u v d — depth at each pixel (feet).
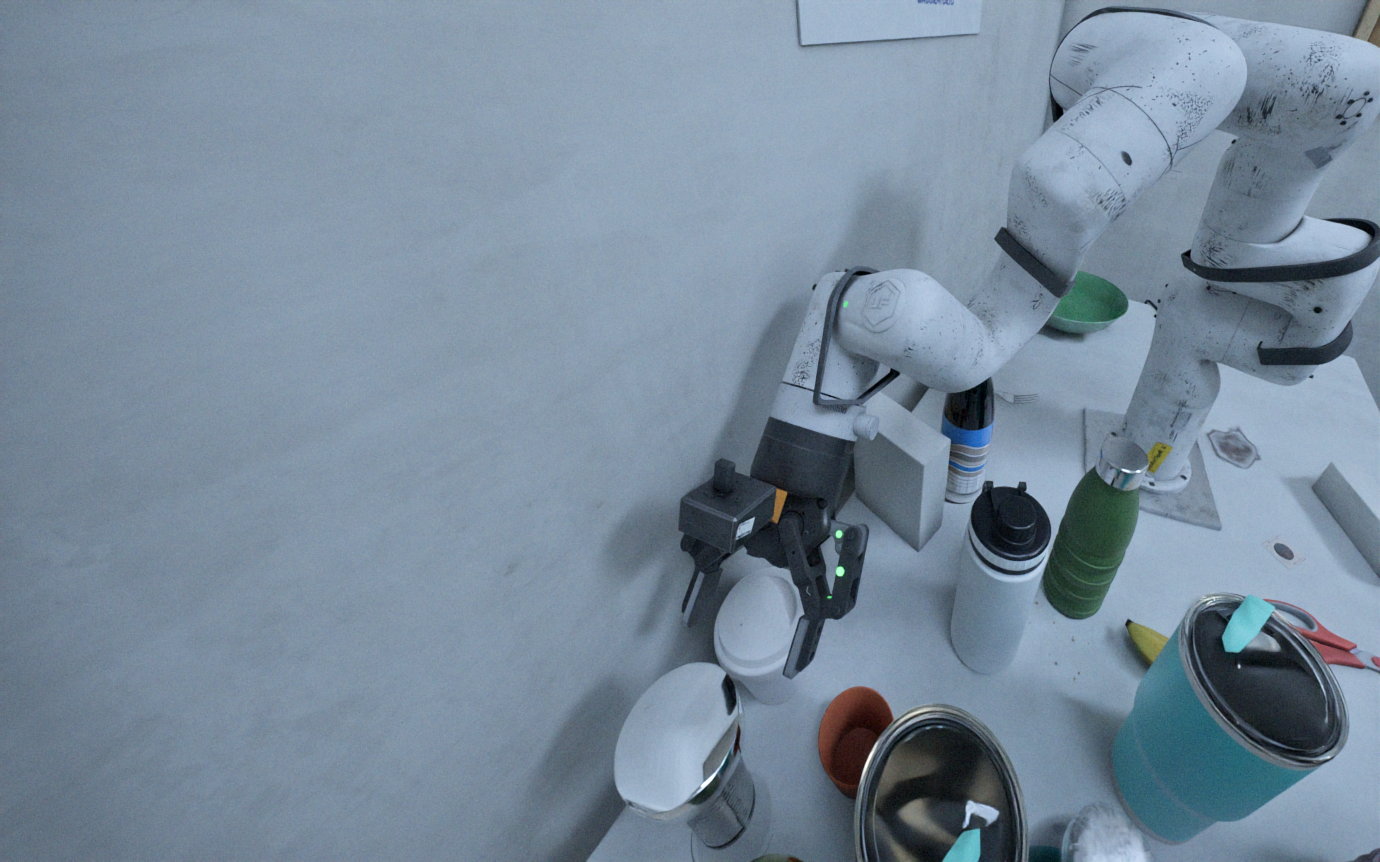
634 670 1.318
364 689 0.766
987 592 1.365
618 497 1.112
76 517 0.498
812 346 1.232
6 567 0.471
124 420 0.508
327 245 0.603
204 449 0.560
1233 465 2.430
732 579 1.633
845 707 1.418
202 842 0.647
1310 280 1.477
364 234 0.630
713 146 1.086
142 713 0.571
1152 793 1.229
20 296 0.442
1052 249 1.164
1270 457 2.483
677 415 1.207
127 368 0.501
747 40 1.091
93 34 0.440
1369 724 1.548
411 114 0.639
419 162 0.658
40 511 0.479
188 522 0.564
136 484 0.525
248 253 0.550
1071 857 0.729
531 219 0.799
